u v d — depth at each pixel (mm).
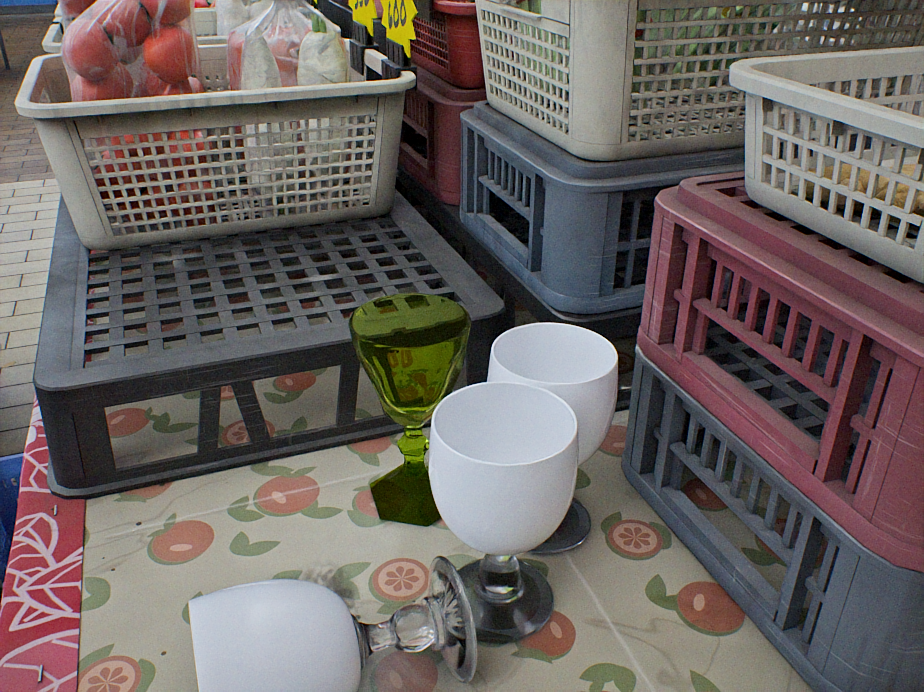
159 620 527
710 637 517
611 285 692
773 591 516
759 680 489
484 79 896
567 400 510
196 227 835
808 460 452
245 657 403
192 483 649
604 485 649
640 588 553
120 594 546
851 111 408
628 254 694
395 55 872
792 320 457
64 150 751
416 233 864
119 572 564
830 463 440
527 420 519
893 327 392
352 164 858
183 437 703
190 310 706
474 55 879
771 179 493
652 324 581
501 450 532
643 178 658
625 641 514
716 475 551
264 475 658
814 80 528
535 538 468
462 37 870
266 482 650
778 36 648
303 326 682
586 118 645
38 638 512
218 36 1061
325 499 632
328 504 627
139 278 765
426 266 794
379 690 482
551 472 446
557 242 681
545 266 706
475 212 847
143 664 497
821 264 437
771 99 460
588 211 654
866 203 427
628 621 528
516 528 456
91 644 510
